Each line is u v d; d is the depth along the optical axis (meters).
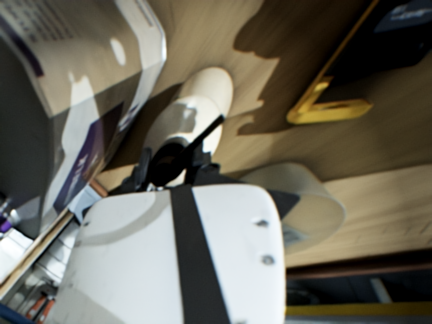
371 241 0.194
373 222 0.181
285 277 0.274
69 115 0.076
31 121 0.072
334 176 0.168
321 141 0.154
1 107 0.074
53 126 0.071
